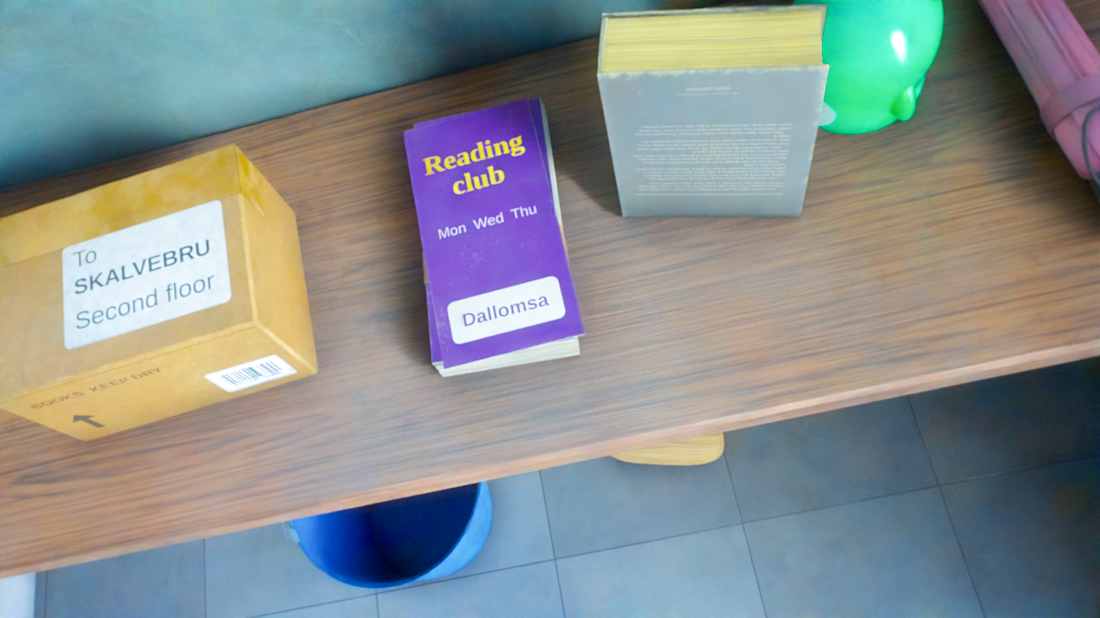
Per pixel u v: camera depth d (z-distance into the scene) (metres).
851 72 0.622
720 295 0.677
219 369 0.669
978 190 0.669
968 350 0.628
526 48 0.793
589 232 0.717
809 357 0.647
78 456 0.731
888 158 0.692
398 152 0.780
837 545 1.398
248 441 0.707
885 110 0.663
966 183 0.673
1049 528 1.351
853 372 0.637
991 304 0.636
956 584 1.347
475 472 0.666
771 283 0.673
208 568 1.579
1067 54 0.644
